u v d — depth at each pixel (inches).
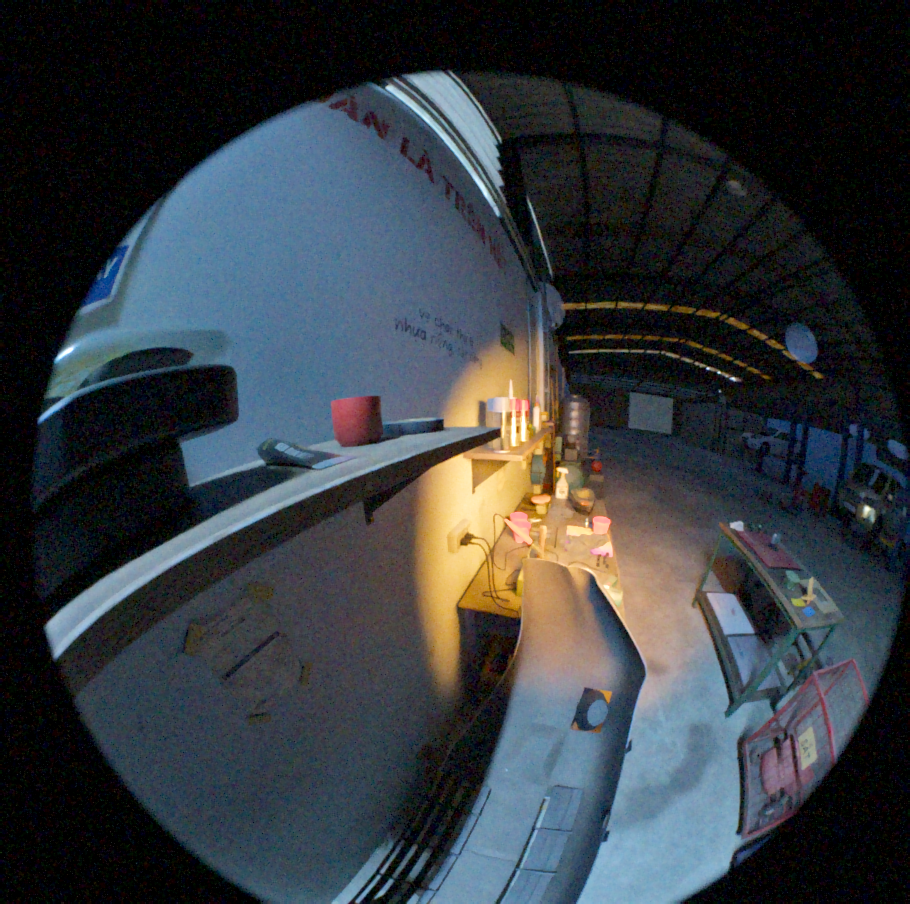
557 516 71.80
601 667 26.79
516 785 19.07
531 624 28.98
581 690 26.33
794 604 25.00
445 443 11.32
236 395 5.12
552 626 29.30
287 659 13.97
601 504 79.83
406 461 8.73
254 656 11.51
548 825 13.73
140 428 2.28
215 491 6.26
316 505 5.51
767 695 27.43
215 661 8.85
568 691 26.65
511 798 17.71
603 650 27.19
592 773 18.00
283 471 7.95
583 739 22.18
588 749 20.93
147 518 3.14
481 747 22.85
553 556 53.31
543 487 132.07
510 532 64.02
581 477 150.29
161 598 2.15
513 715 25.81
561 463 159.68
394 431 15.48
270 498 5.13
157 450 3.34
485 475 43.03
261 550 4.22
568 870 7.34
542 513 72.67
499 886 7.01
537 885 6.36
